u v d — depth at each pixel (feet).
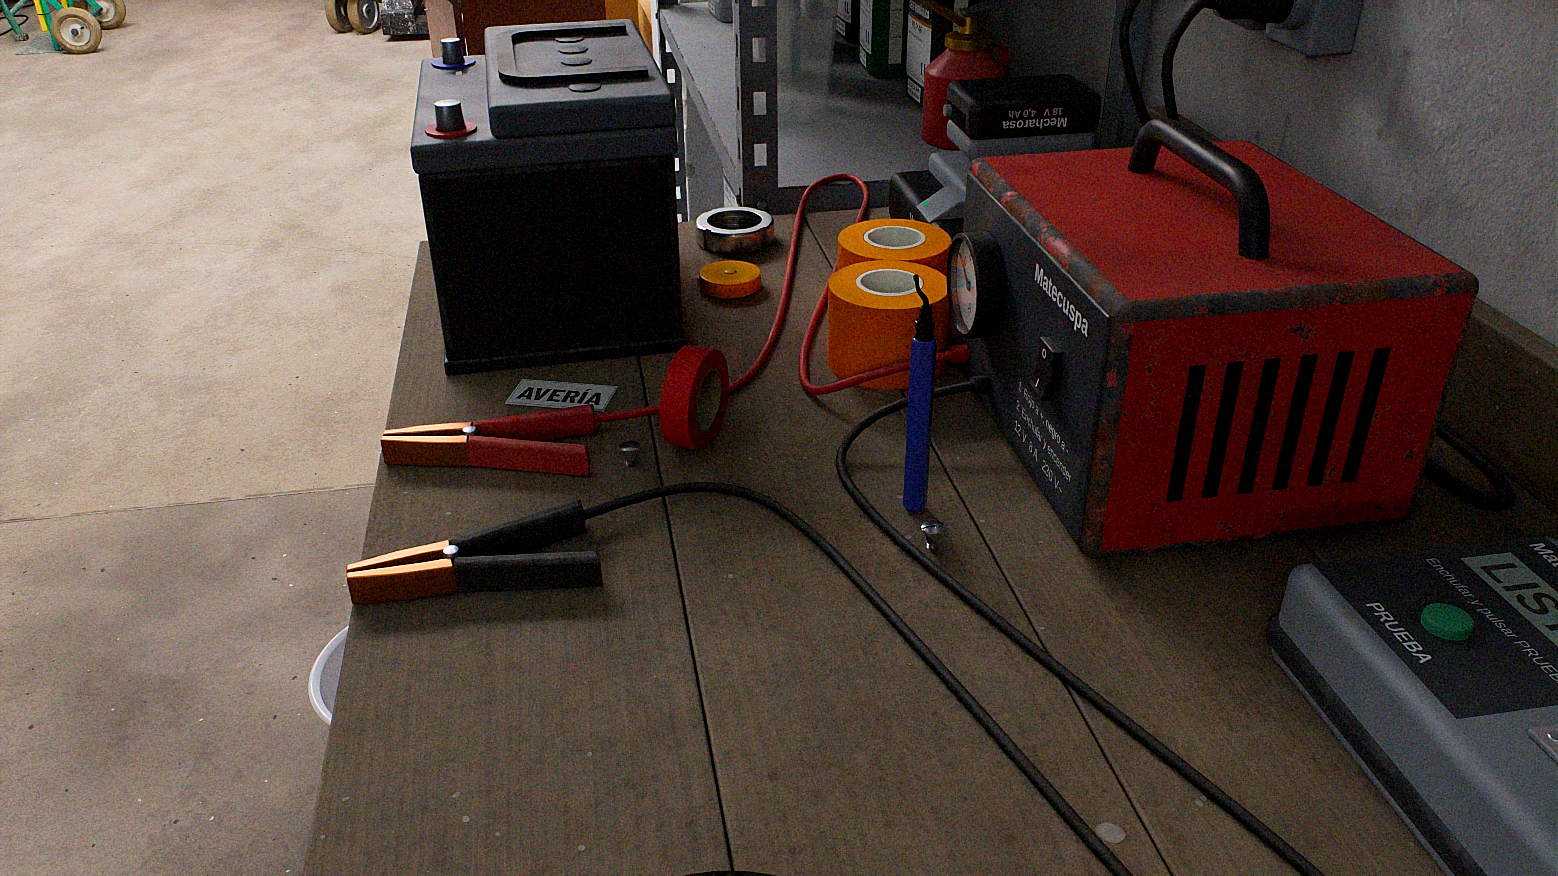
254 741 6.013
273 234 11.839
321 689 5.117
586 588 2.206
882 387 2.826
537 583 2.193
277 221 12.139
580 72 2.790
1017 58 5.225
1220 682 1.974
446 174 2.689
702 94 4.994
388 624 2.126
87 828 5.557
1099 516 2.155
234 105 15.738
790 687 1.977
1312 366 2.064
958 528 2.351
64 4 19.110
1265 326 2.014
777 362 2.953
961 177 3.430
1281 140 3.369
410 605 2.170
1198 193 2.400
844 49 5.613
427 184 2.689
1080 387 2.124
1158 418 2.069
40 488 8.004
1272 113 3.400
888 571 2.237
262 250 11.491
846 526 2.361
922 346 2.213
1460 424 2.594
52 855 5.428
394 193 12.798
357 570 2.166
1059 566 2.244
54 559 7.329
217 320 10.181
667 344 2.987
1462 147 2.695
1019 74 5.220
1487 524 2.340
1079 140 3.418
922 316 2.196
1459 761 1.567
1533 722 1.604
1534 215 2.513
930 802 1.767
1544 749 1.556
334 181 13.148
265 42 18.713
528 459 2.523
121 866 5.371
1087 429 2.111
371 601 2.169
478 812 1.761
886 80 5.143
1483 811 1.527
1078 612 2.130
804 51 5.590
